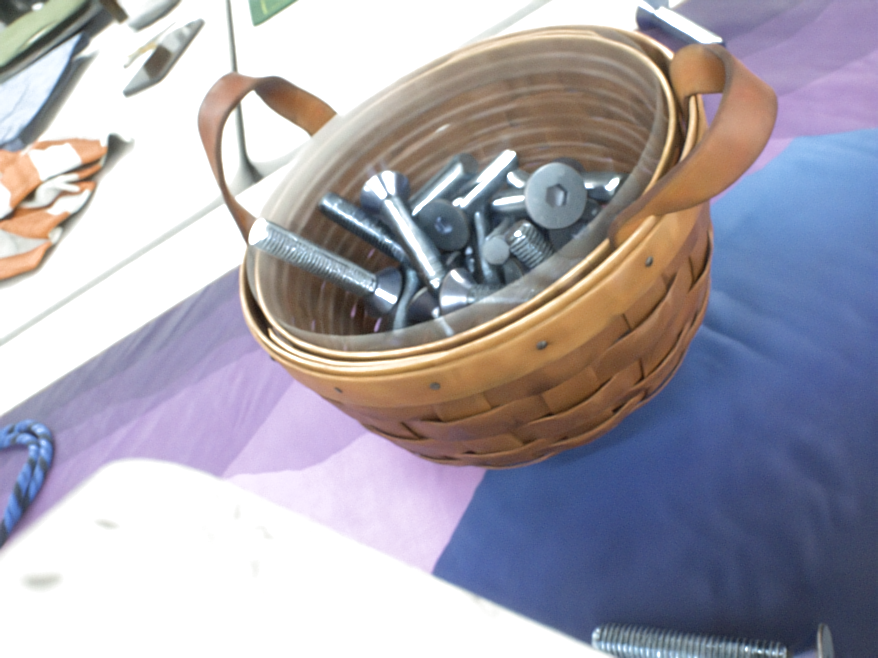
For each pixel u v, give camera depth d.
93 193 0.710
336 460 0.321
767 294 0.271
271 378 0.381
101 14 1.275
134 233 0.595
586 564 0.237
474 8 0.565
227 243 0.504
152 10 1.070
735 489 0.230
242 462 0.348
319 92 0.602
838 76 0.327
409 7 0.631
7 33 1.383
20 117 0.988
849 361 0.239
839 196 0.284
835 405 0.232
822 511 0.213
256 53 0.750
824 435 0.227
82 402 0.456
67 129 0.838
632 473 0.251
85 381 0.472
